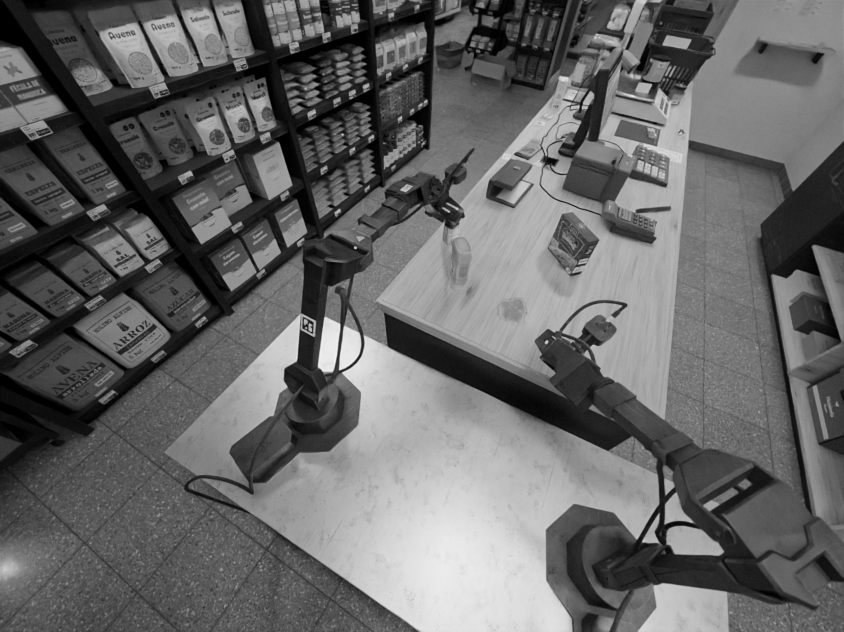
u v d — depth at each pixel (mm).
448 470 749
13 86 968
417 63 2643
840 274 1877
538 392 828
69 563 1234
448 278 938
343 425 791
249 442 713
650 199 1252
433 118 3848
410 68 2585
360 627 1170
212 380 1714
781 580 292
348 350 929
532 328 844
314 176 2147
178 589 1206
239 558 1271
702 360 1952
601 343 627
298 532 663
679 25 2076
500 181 1124
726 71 3188
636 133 1609
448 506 705
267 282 2150
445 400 853
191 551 1277
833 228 1989
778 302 2143
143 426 1554
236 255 1886
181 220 1588
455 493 721
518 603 613
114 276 1424
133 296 1647
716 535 328
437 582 626
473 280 938
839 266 1921
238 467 722
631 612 607
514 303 892
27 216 1187
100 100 1148
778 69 3025
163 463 1461
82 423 1474
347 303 601
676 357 1955
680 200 1260
